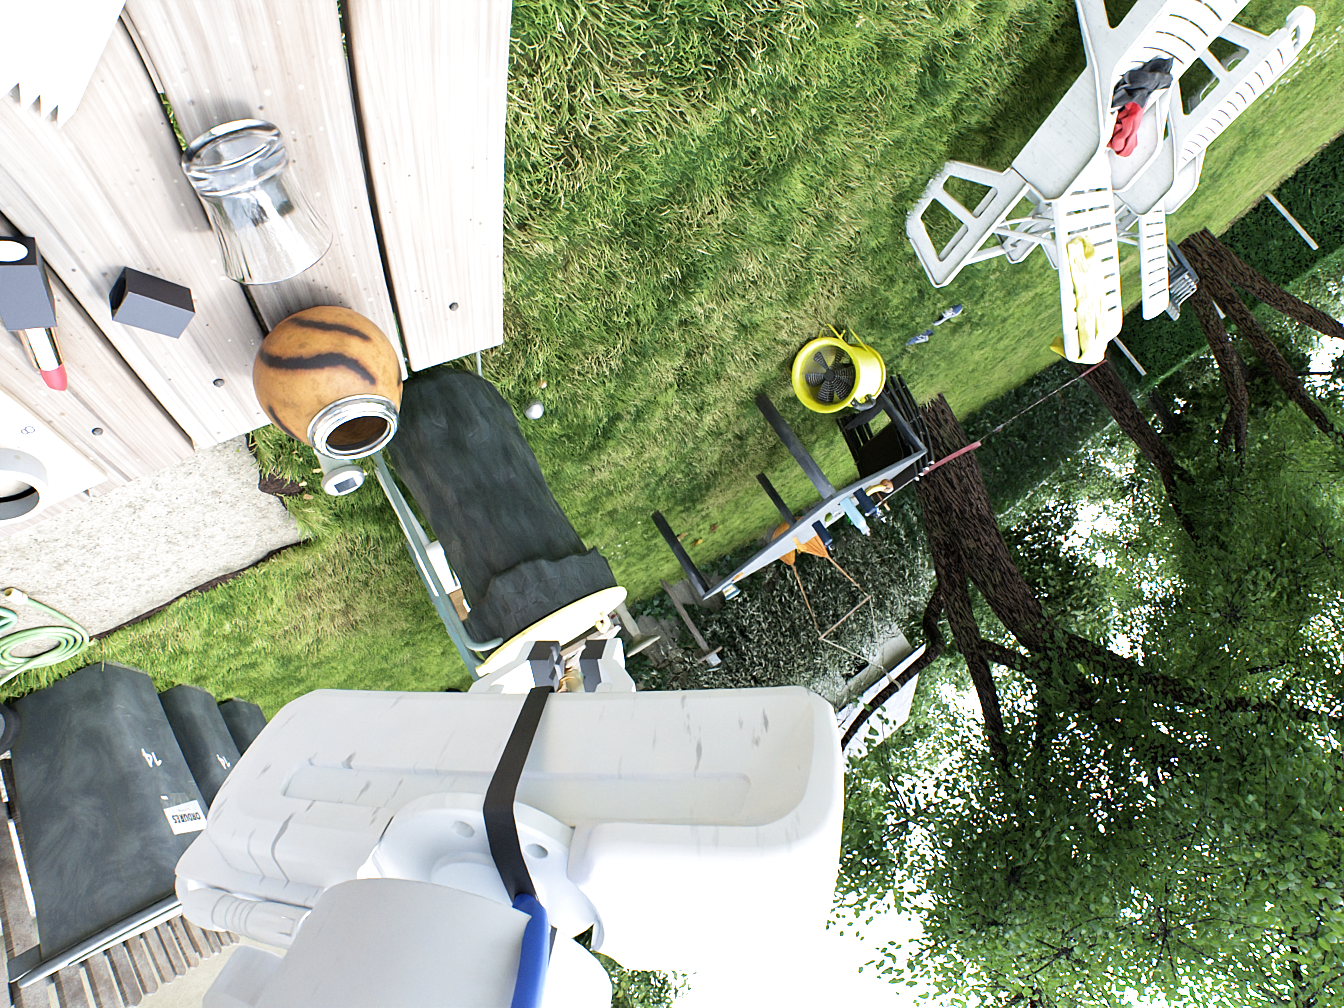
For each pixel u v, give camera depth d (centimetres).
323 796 14.8
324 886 13.0
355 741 16.7
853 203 187.4
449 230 33.2
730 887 11.8
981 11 130.2
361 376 29.8
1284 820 273.6
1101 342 199.6
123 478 32.3
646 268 160.3
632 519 384.5
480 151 29.6
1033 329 658.8
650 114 111.9
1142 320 1348.6
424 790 15.1
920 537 952.2
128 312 22.4
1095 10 129.1
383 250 32.5
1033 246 240.8
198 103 18.6
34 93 14.7
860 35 117.5
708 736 16.3
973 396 887.0
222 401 33.2
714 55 106.8
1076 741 582.0
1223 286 726.3
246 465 134.1
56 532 106.5
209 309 27.3
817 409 280.9
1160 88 151.5
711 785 14.9
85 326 22.9
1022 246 245.4
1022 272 391.4
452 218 32.6
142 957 167.9
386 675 380.8
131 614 150.7
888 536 913.9
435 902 9.7
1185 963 327.6
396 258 32.7
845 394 277.0
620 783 15.1
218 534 149.1
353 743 16.6
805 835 12.1
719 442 335.8
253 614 197.2
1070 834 408.2
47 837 126.9
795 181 160.9
